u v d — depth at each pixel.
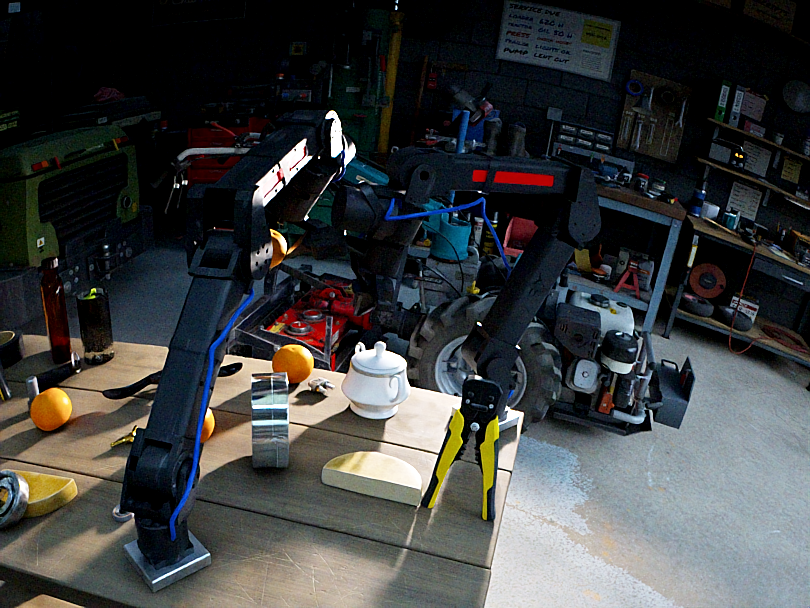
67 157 2.388
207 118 3.141
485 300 2.112
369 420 1.045
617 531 2.227
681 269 3.828
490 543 0.869
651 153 3.293
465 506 0.917
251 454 0.953
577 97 3.171
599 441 2.630
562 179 0.765
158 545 0.731
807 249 3.145
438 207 2.179
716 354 3.626
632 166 3.113
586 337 2.130
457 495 0.932
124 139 2.737
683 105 2.956
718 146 3.001
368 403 1.009
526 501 2.278
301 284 2.996
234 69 3.414
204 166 3.400
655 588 2.050
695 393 3.138
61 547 0.785
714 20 2.469
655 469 2.543
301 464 0.946
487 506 0.883
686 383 2.411
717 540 2.273
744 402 3.186
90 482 0.879
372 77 2.917
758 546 2.288
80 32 3.175
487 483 0.857
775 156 3.013
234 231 0.632
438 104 3.425
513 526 2.176
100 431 0.968
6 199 2.274
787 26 2.162
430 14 2.941
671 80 2.893
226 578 0.778
